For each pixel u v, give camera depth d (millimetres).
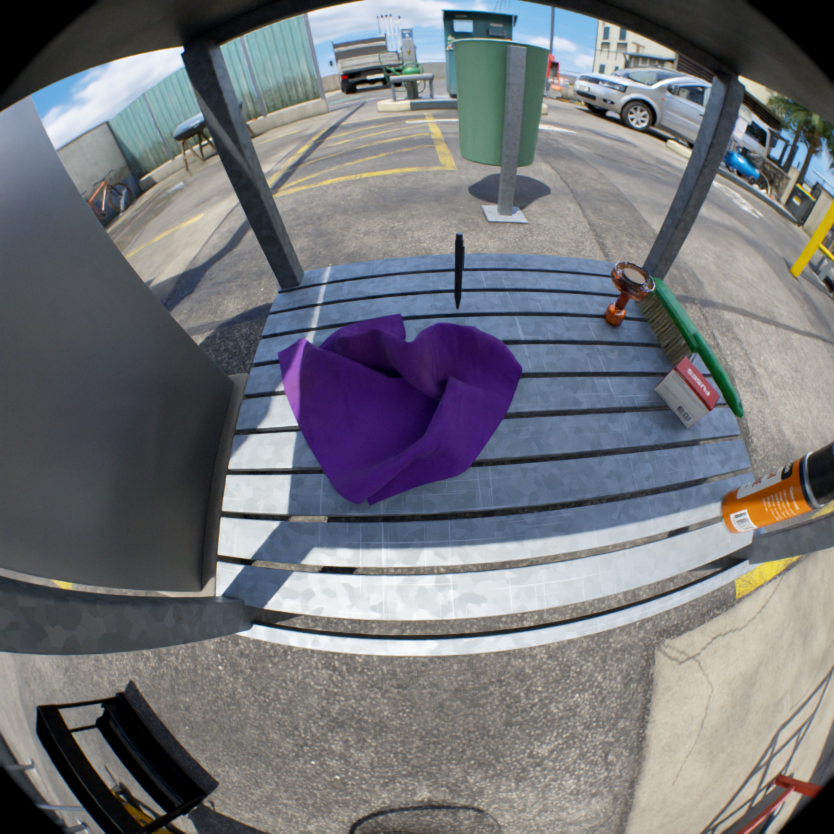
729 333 734
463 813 284
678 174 1659
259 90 2562
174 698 392
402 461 314
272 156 1968
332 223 1078
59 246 149
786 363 669
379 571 537
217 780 290
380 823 273
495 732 382
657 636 418
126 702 347
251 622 290
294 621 498
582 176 1283
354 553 311
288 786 314
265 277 951
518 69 461
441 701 422
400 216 1053
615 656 420
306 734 388
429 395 366
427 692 431
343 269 514
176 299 987
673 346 377
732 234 1136
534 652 449
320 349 390
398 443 360
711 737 244
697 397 301
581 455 603
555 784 298
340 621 498
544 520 312
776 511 185
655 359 391
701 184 254
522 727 380
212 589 439
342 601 289
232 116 207
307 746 374
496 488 331
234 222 1261
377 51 5581
